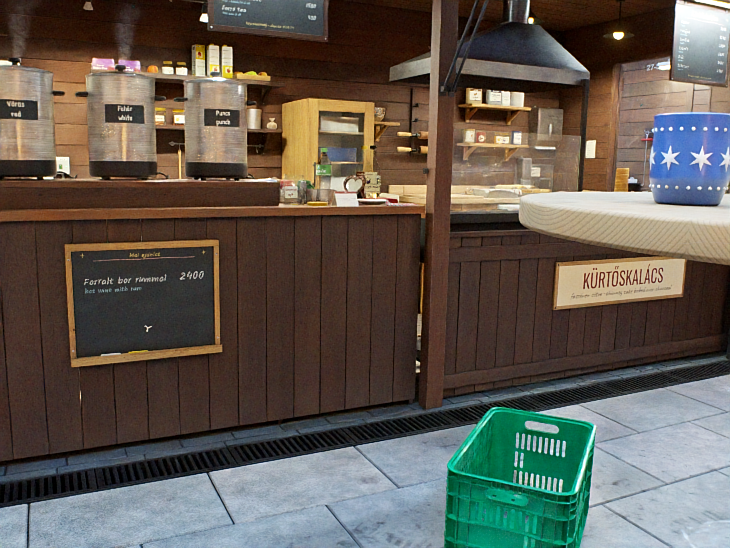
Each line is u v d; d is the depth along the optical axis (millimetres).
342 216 2826
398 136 5365
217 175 2689
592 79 5637
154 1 4401
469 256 3127
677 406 3172
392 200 3101
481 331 3246
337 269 2854
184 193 2563
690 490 2332
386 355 3031
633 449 2677
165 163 4598
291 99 4923
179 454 2552
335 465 2492
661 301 3788
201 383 2667
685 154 626
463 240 3116
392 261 2968
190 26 4528
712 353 4118
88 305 2415
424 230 3200
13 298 2317
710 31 3755
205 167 2680
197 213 2522
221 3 2553
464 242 3120
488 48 3151
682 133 626
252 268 2687
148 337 2529
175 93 4554
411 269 3017
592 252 3470
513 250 3237
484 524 1796
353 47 5072
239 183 2651
